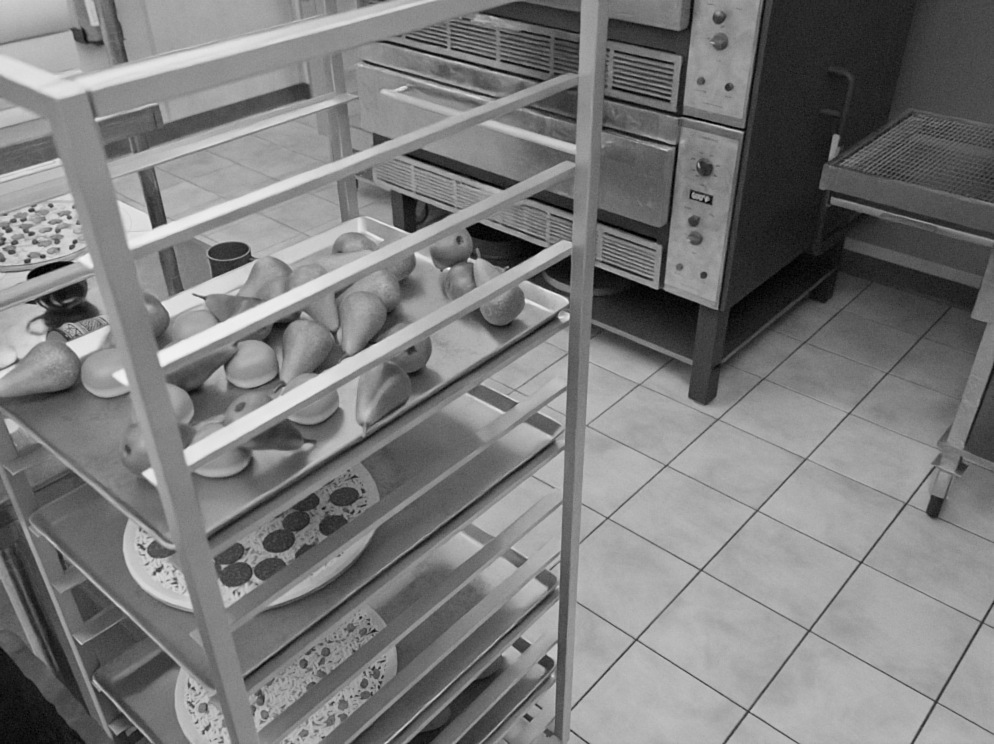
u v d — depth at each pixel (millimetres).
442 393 1189
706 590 2417
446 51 3050
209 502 1024
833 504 2680
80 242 2044
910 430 2957
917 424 2982
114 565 1263
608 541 2567
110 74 686
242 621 1033
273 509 1005
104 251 717
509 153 3018
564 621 1673
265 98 5518
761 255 2844
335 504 1333
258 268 1352
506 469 1415
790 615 2347
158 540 944
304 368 1197
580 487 1500
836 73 2684
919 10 3212
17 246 2031
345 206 1565
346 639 1568
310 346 1200
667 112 2615
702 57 2468
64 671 1638
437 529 1312
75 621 1456
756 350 3349
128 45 4793
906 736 2068
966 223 2325
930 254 3550
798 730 2081
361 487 1367
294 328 1206
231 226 4253
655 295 3365
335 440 1111
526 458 1399
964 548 2534
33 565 2183
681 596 2401
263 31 1317
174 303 1355
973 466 2813
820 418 3014
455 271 1330
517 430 1494
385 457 1443
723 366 3267
